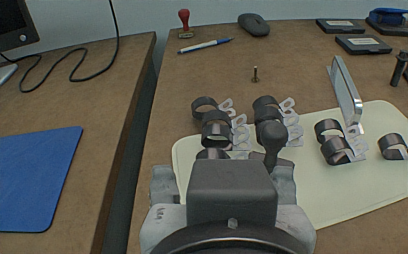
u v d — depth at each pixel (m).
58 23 0.663
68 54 0.648
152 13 0.665
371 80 0.422
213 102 0.371
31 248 0.247
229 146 0.334
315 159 0.305
